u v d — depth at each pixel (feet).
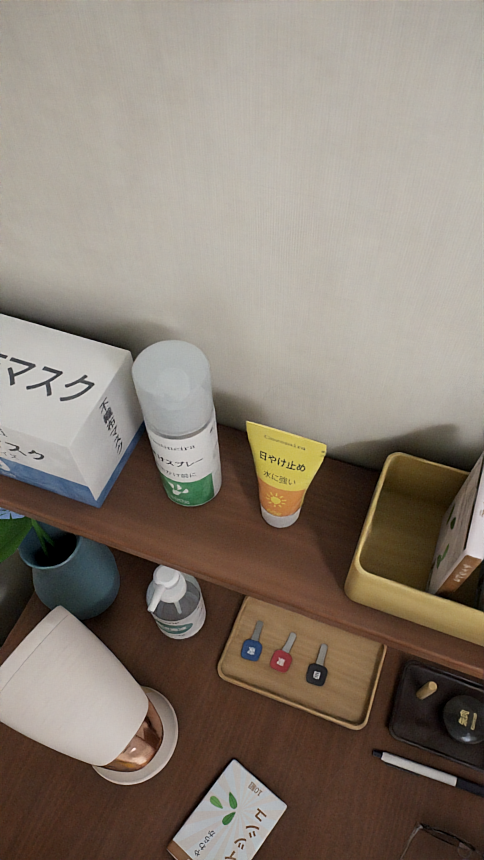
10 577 3.313
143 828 2.443
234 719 2.655
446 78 0.852
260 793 2.473
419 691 2.640
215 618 2.891
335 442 1.713
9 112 1.167
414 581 1.551
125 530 1.641
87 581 2.584
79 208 1.312
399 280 1.169
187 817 2.462
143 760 1.920
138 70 1.004
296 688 2.709
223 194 1.148
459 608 1.320
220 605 2.924
